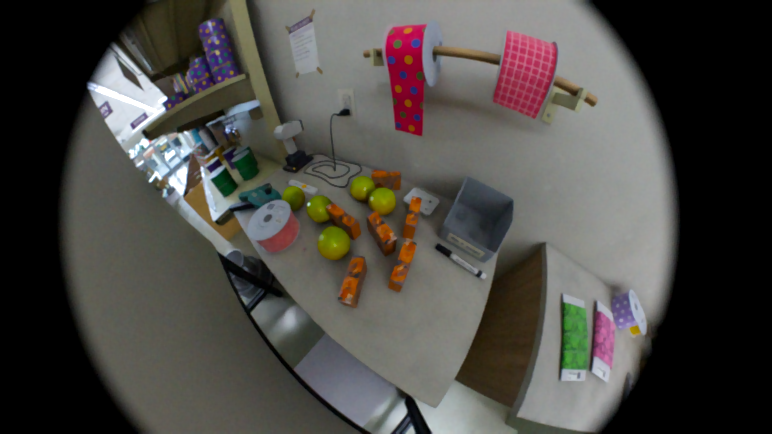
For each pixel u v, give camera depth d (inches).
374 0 6.18
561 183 7.64
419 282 11.74
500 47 5.02
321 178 21.62
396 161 19.15
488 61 4.76
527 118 7.17
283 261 13.71
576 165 5.90
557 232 9.85
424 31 4.72
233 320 11.74
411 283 11.76
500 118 8.72
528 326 8.52
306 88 18.24
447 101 10.63
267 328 36.85
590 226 6.58
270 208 14.77
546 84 2.95
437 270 12.19
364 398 25.39
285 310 40.74
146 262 5.16
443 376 7.14
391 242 11.72
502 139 9.69
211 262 16.87
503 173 11.44
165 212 11.40
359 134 19.55
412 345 8.85
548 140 6.86
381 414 22.35
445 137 13.17
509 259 16.54
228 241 58.99
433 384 6.90
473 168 13.34
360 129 18.84
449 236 12.93
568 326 5.53
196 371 3.78
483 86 7.91
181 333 4.85
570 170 6.50
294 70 16.55
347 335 9.63
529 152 8.60
